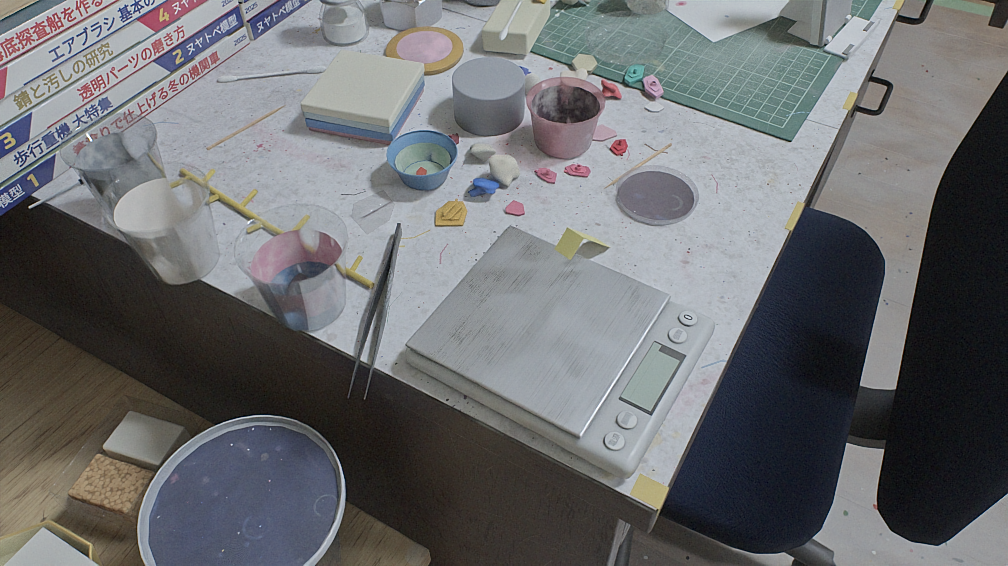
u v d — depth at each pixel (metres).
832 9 0.579
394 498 0.534
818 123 0.535
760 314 0.775
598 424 0.363
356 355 0.408
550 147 0.504
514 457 0.387
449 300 0.408
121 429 0.525
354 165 0.508
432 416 0.405
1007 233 0.497
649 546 1.060
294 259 0.430
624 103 0.551
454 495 0.474
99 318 0.603
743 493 0.655
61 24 0.466
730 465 0.671
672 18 0.620
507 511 0.448
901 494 0.521
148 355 0.603
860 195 1.515
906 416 0.555
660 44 0.594
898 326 1.305
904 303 1.338
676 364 0.384
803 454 0.679
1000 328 0.451
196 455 0.441
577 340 0.390
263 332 0.446
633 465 0.351
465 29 0.615
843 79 0.568
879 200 1.505
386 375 0.402
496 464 0.413
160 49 0.532
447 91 0.561
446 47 0.587
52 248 0.547
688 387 0.395
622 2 0.636
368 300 0.433
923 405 0.528
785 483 0.661
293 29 0.615
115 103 0.519
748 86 0.560
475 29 0.615
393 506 0.546
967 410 0.460
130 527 0.491
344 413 0.476
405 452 0.468
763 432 0.690
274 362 0.479
